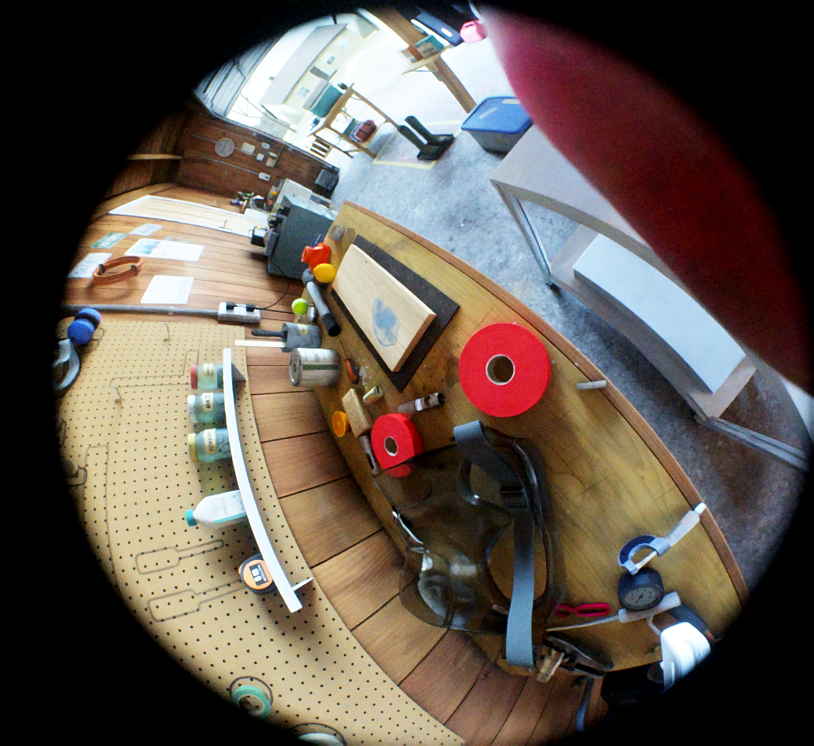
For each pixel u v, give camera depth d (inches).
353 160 92.30
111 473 5.35
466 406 13.79
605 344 34.63
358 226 21.20
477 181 47.55
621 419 8.46
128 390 9.45
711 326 16.86
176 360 15.34
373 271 17.79
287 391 25.35
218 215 48.79
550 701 7.72
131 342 11.31
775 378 4.39
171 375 14.09
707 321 17.20
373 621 12.05
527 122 27.38
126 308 12.05
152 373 12.35
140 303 14.46
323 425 25.50
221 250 35.99
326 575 13.40
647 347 26.00
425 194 59.04
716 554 4.14
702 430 22.94
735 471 17.42
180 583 5.34
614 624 6.80
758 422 14.94
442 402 14.59
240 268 36.44
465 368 12.54
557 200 12.54
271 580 8.74
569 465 10.02
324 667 6.75
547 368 9.78
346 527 18.01
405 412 15.77
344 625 10.21
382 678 7.64
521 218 20.47
